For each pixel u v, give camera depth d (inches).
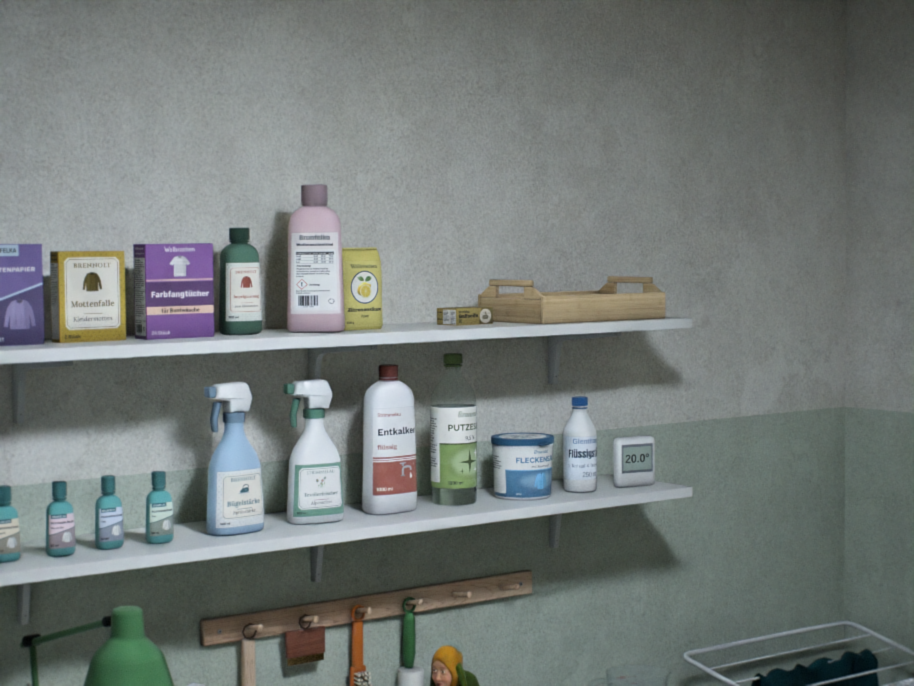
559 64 137.68
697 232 147.24
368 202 127.60
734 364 150.44
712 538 149.70
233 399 114.44
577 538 140.71
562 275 138.71
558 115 137.83
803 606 156.78
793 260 154.26
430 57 130.35
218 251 120.47
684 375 147.00
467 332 121.47
